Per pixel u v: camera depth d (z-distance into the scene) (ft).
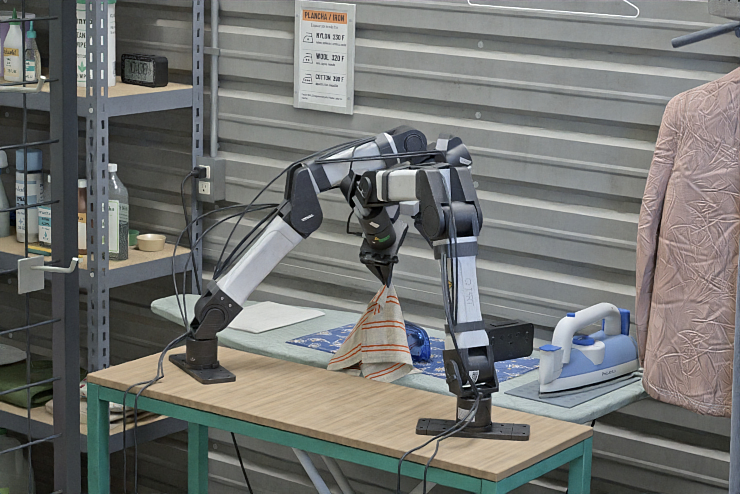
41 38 15.636
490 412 10.621
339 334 12.973
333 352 12.490
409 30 13.294
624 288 12.504
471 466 10.075
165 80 14.344
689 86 11.938
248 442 14.846
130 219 15.295
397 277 13.642
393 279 13.674
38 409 14.833
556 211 12.707
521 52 12.766
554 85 12.566
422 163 11.125
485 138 12.980
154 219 15.122
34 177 14.744
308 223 11.664
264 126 14.237
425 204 10.669
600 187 12.463
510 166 12.885
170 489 15.560
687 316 11.013
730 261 10.818
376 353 11.981
